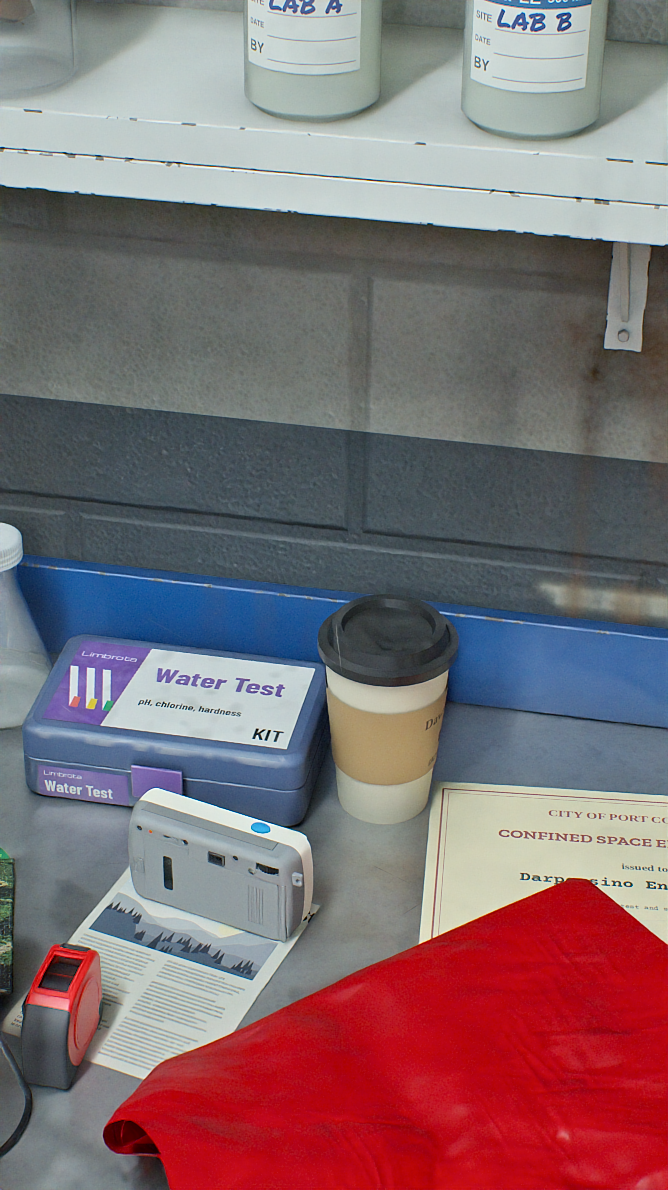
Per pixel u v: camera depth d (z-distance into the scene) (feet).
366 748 4.623
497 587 5.013
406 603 4.669
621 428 4.741
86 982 4.077
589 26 3.736
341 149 3.651
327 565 5.069
